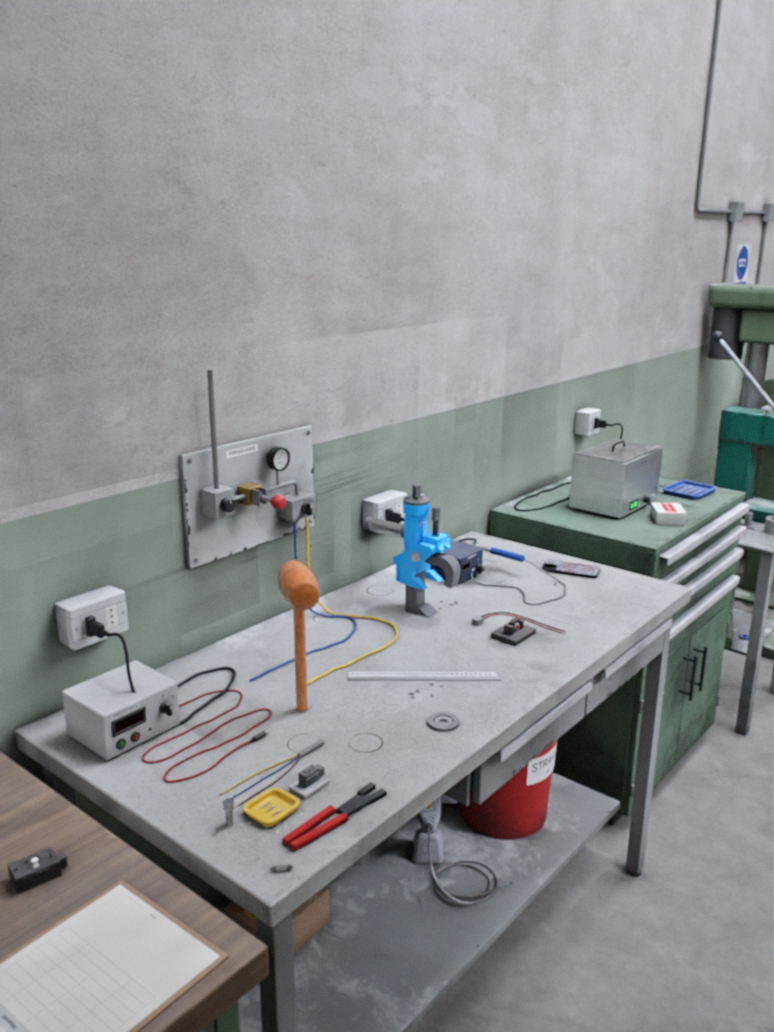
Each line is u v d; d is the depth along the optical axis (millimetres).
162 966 1129
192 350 1798
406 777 1521
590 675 1931
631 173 3076
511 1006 2154
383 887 2255
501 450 2794
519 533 2747
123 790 1484
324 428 2146
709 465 4296
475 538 2684
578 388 3103
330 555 2261
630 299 3271
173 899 1245
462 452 2627
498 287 2594
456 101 2274
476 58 2300
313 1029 1858
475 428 2654
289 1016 1375
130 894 1250
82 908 1225
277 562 2116
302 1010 1902
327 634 2051
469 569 2355
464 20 2233
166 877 1287
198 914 1218
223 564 1983
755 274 4237
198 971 1122
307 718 1702
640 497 2770
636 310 3329
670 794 2957
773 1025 2107
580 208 2860
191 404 1824
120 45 1547
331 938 2094
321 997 1934
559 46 2579
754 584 4526
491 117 2401
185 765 1553
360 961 2029
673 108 3219
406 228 2226
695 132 3403
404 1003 1920
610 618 2141
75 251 1560
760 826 2803
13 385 1524
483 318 2568
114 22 1530
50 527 1634
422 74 2155
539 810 2430
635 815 2527
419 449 2460
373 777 1521
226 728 1667
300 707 1718
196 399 1831
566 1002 2165
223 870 1301
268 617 2131
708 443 4222
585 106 2756
